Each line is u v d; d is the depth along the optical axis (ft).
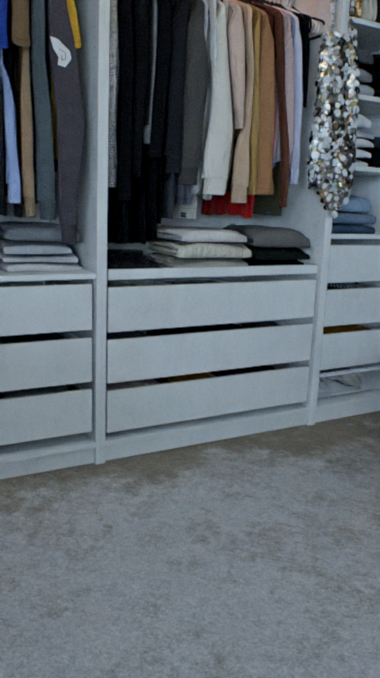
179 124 7.110
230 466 7.497
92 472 7.186
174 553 5.611
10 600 4.862
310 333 8.676
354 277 8.863
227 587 5.144
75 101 6.396
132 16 6.848
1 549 5.556
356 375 9.428
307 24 7.619
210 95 7.587
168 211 7.733
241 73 7.349
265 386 8.478
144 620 4.698
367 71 8.878
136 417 7.583
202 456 7.756
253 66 7.384
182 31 6.875
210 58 7.146
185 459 7.648
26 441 7.299
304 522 6.244
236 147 7.594
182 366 7.754
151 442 7.773
